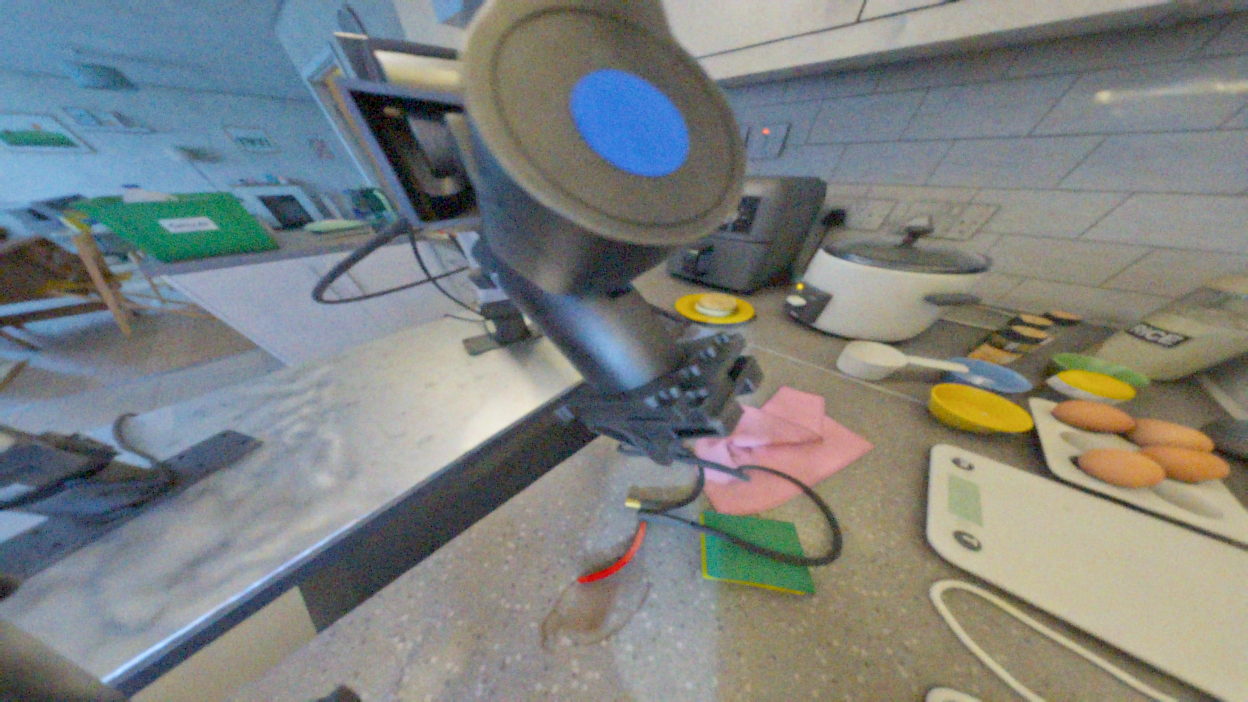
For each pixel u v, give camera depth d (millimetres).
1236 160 438
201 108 4515
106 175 4313
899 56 541
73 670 81
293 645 748
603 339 121
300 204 5633
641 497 291
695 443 347
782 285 809
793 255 780
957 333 578
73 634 221
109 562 260
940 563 243
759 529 247
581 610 216
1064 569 226
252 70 3523
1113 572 225
